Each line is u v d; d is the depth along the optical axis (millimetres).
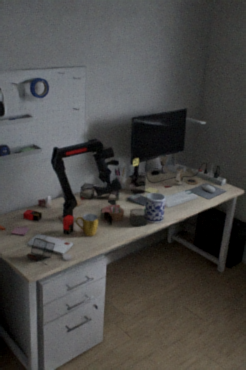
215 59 3365
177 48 3178
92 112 2833
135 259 3514
